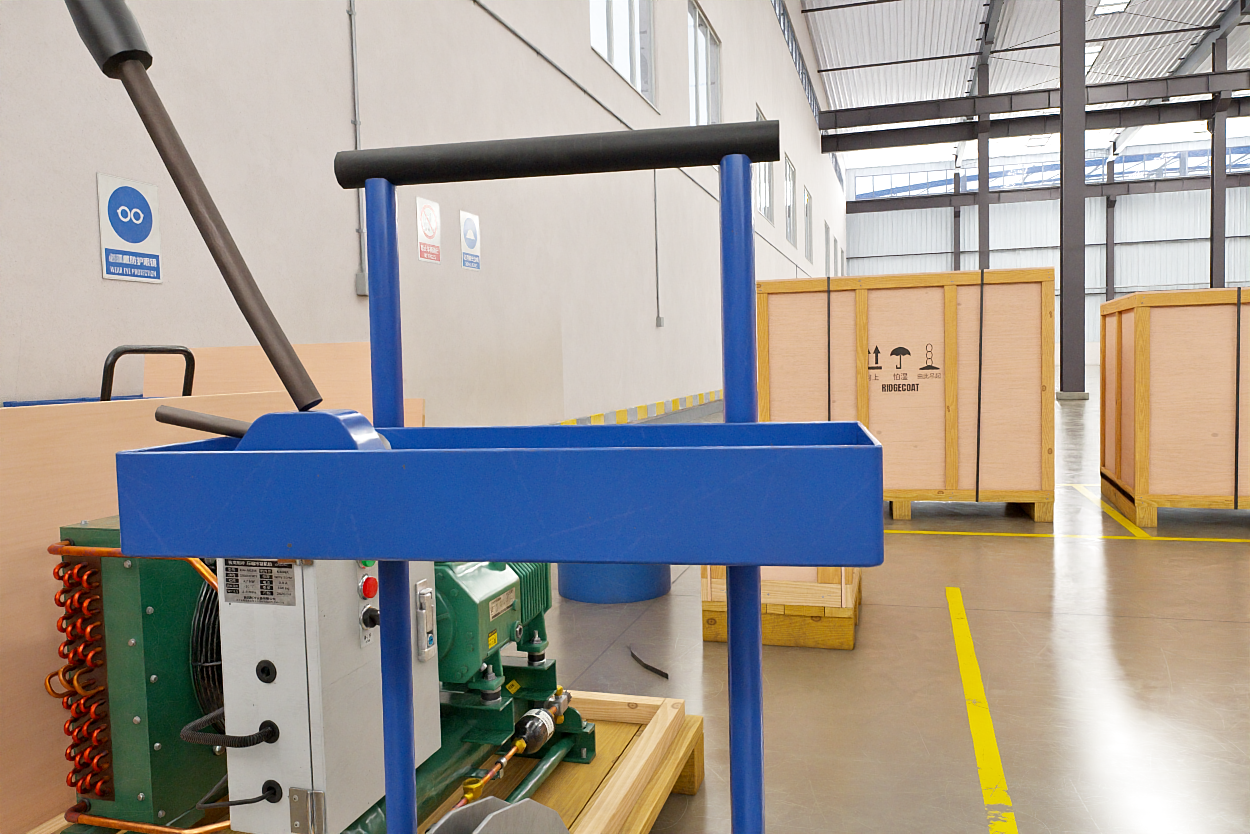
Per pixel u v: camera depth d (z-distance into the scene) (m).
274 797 1.114
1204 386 4.431
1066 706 2.288
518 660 1.665
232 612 1.117
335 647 1.115
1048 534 4.415
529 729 1.526
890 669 2.590
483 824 0.463
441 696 1.494
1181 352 4.454
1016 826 1.717
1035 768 1.954
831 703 2.349
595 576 3.373
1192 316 4.430
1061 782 1.888
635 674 2.604
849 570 2.747
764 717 2.269
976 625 2.983
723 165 0.626
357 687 1.159
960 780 1.908
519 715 1.652
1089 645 2.753
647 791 1.617
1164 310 4.467
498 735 1.469
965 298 4.786
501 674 1.477
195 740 1.093
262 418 0.539
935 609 3.181
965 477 4.841
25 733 1.443
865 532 0.446
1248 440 4.385
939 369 4.840
